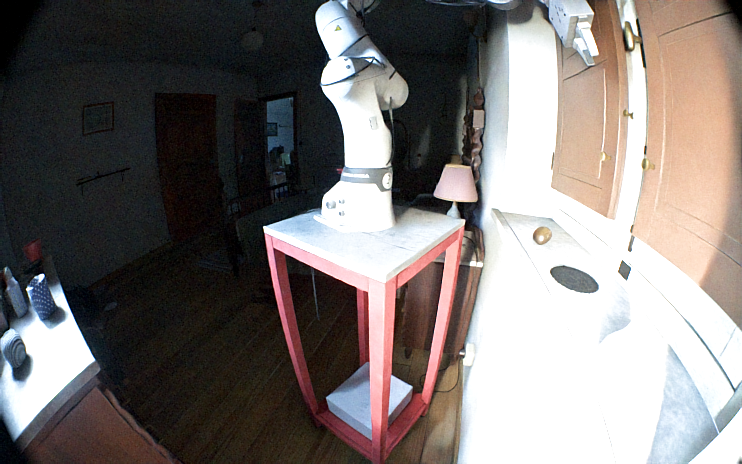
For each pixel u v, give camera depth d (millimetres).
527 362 426
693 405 93
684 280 200
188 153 2805
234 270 2140
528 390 381
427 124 3448
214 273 2211
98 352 675
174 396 919
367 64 443
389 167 576
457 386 1195
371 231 587
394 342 1532
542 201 847
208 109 2948
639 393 160
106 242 1725
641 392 160
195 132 2837
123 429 194
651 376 173
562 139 695
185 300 1746
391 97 534
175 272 2154
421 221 664
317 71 3512
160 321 1443
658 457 75
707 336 122
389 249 495
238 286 2038
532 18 597
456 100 3212
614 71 328
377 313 442
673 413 107
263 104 3975
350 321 1715
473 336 1123
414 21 2046
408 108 3428
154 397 858
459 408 995
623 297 348
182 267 2267
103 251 1686
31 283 150
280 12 1674
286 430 918
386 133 539
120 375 790
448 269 733
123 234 1964
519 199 871
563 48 562
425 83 3229
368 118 500
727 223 99
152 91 1933
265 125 4188
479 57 1524
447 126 3385
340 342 1518
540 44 633
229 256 2090
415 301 1225
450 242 635
